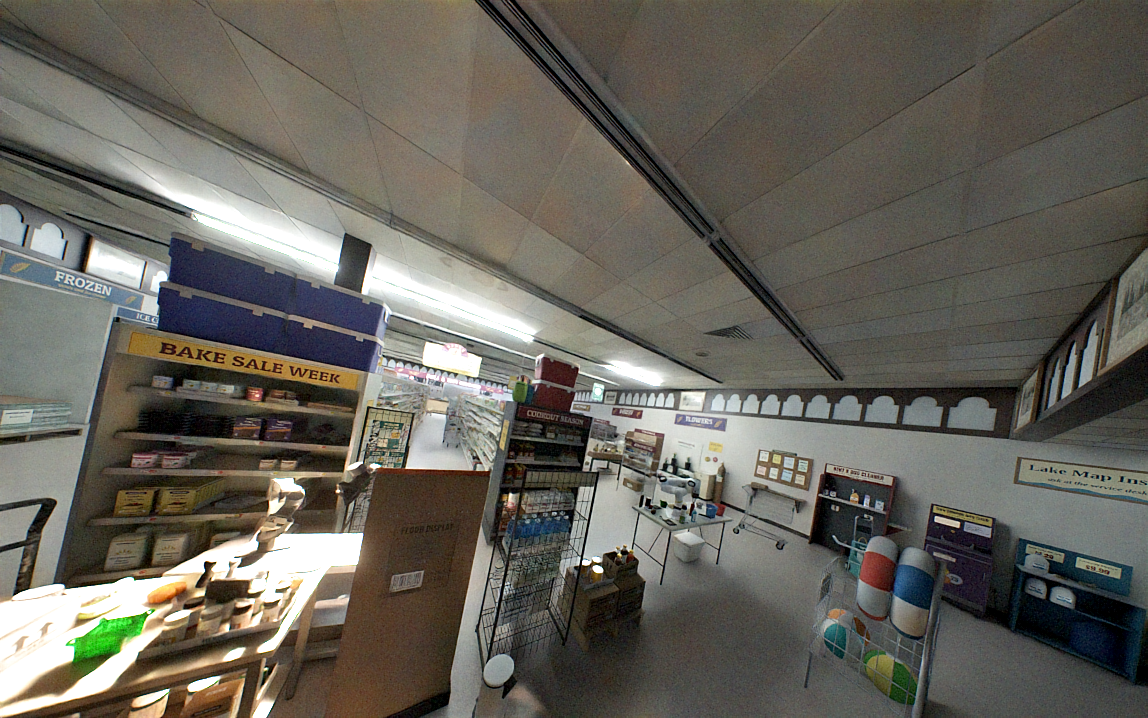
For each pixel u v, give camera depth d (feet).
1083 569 10.602
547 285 11.398
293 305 7.165
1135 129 3.626
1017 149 4.056
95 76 5.559
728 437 24.458
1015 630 11.068
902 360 12.075
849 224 5.850
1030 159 4.155
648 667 6.065
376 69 4.627
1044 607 11.113
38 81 6.158
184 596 3.337
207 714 3.047
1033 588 10.771
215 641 2.865
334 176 7.378
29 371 13.073
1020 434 11.217
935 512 13.623
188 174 8.500
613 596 6.737
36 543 3.992
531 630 6.462
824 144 4.473
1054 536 11.259
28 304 12.902
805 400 19.757
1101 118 3.586
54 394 13.495
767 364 16.156
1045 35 3.034
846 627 6.283
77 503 5.032
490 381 74.301
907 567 4.482
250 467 6.633
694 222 6.362
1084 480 10.904
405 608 4.082
